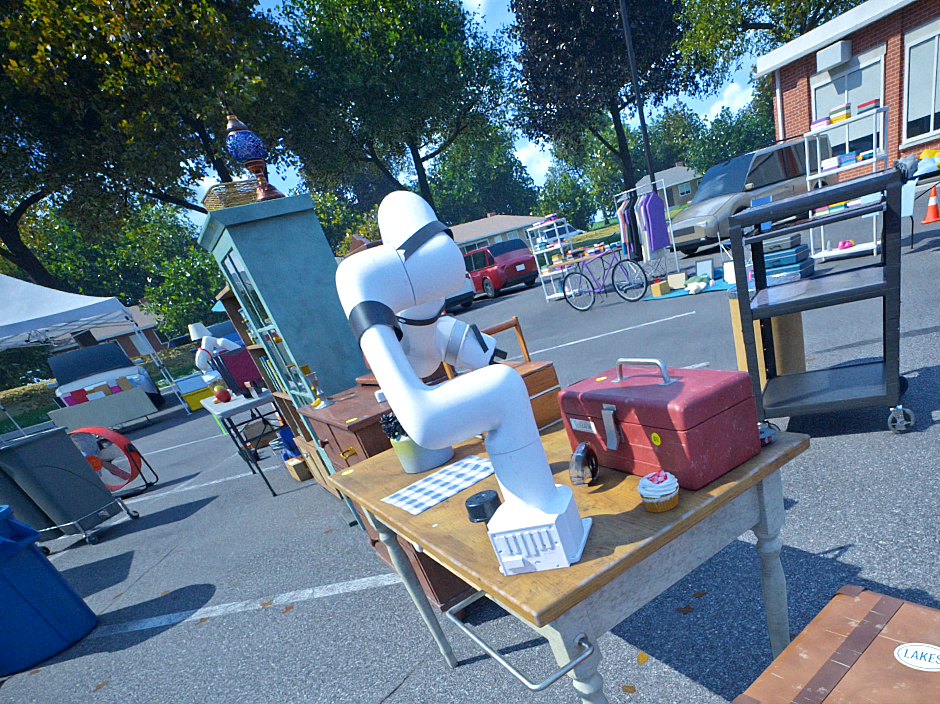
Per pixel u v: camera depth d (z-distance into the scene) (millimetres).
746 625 1788
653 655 1779
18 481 4437
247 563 3409
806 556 2020
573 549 845
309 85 25570
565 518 820
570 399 1110
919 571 1795
